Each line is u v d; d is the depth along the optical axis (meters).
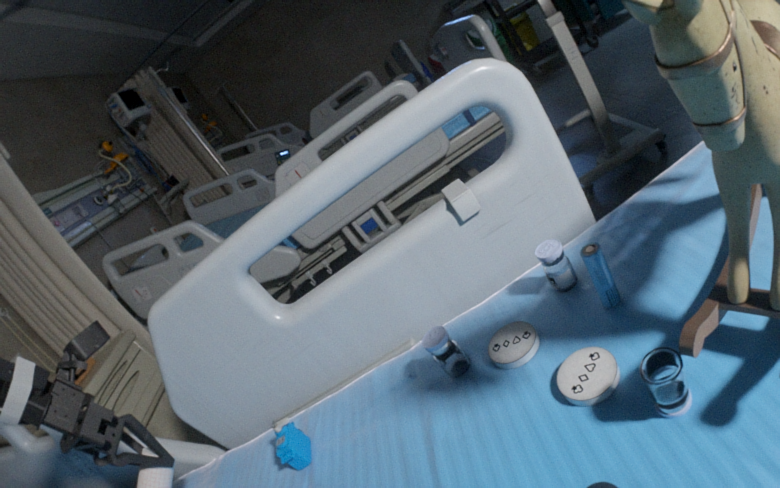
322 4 4.261
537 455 0.269
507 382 0.342
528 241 0.498
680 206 0.366
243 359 0.515
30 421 0.265
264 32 4.296
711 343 0.242
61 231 1.563
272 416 0.563
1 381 0.249
